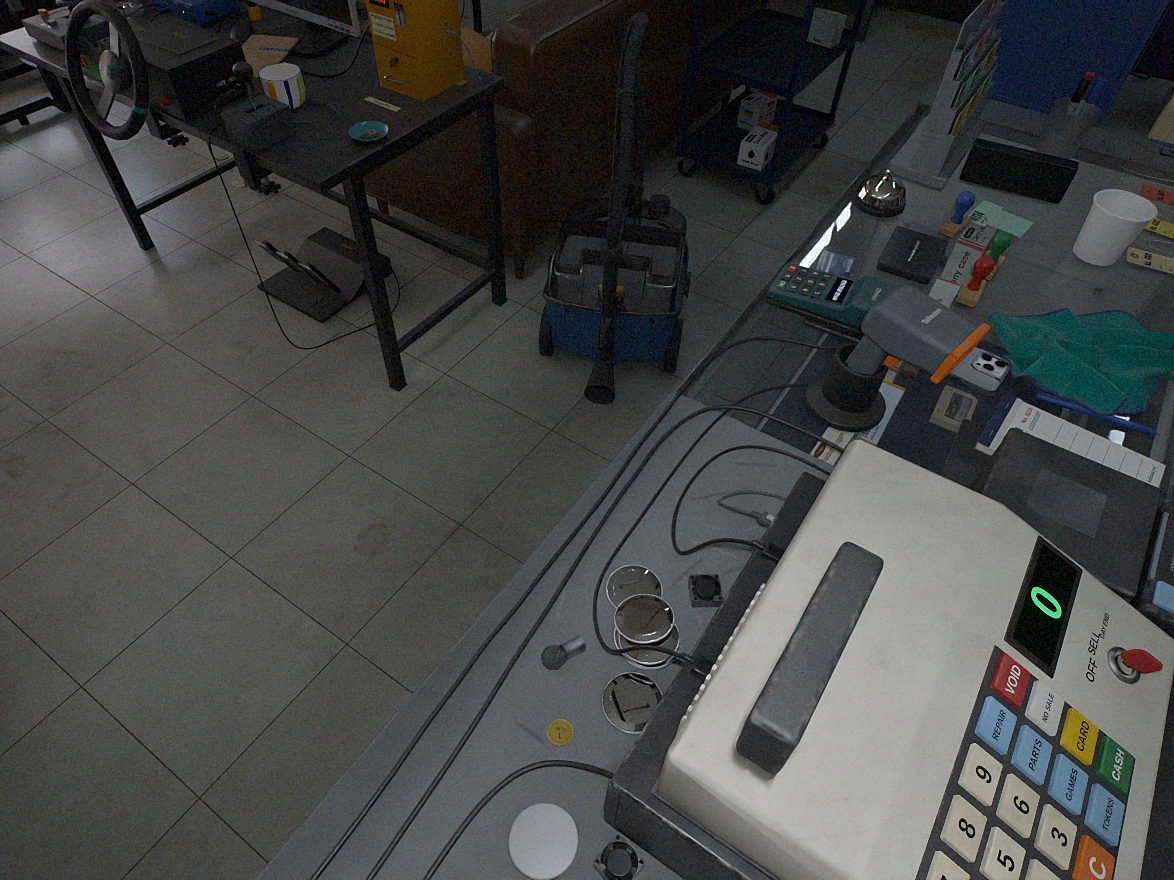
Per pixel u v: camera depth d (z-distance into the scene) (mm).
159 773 1533
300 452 2096
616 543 816
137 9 2209
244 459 2076
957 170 1563
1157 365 1000
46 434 2123
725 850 526
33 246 2704
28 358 2324
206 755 1558
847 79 3728
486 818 634
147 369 2302
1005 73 1495
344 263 2563
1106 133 1450
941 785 485
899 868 451
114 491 1997
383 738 676
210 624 1751
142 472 2040
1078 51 1408
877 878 444
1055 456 745
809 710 375
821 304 1026
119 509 1959
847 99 3584
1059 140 1349
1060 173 1245
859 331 1015
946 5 4218
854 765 483
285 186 2995
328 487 2018
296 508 1971
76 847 1442
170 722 1601
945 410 1580
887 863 450
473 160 2314
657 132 2887
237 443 2114
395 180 2595
